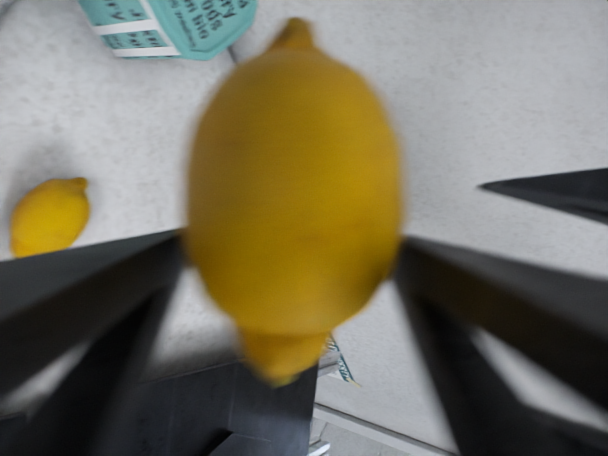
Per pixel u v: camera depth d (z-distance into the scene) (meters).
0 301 0.054
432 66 0.446
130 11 0.366
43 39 0.379
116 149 0.442
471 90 0.444
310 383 0.695
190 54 0.373
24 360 0.053
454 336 0.094
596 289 0.065
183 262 0.114
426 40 0.431
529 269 0.077
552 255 0.531
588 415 0.703
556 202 0.118
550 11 0.368
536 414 0.082
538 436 0.079
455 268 0.082
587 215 0.128
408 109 0.491
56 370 0.418
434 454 1.048
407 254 0.105
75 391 0.081
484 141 0.474
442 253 0.090
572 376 0.054
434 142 0.503
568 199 0.112
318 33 0.480
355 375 0.999
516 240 0.541
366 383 1.000
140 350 0.090
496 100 0.439
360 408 1.111
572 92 0.402
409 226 0.610
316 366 0.704
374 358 0.905
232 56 0.556
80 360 0.086
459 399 0.084
